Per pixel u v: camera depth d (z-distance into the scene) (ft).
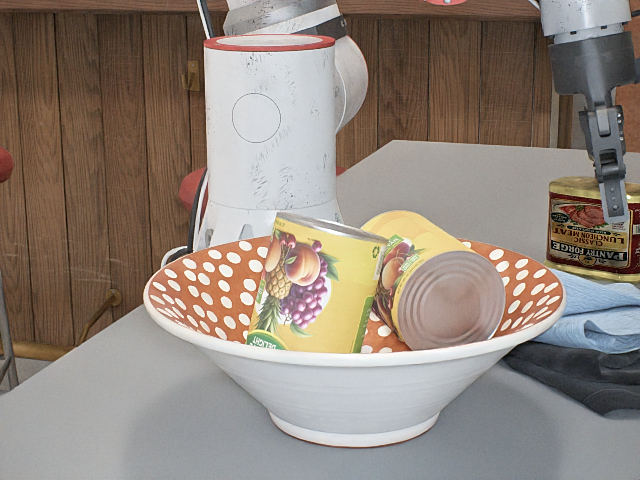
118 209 9.900
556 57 3.636
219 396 2.857
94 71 9.661
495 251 2.925
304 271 2.527
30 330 10.454
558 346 2.902
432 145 5.872
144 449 2.578
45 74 9.798
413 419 2.544
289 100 3.415
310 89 3.439
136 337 3.258
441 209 4.618
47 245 10.190
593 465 2.485
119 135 9.732
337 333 2.548
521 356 2.967
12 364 9.153
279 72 3.388
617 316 3.082
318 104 3.470
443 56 8.781
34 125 9.945
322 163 3.527
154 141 9.649
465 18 8.221
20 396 2.867
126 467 2.495
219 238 3.543
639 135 13.531
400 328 2.569
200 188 3.909
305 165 3.483
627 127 13.550
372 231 2.790
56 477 2.453
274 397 2.485
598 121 3.492
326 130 3.520
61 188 10.013
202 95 9.429
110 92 9.662
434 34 8.761
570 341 2.879
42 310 10.365
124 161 9.775
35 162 10.028
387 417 2.489
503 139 8.795
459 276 2.577
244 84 3.406
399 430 2.573
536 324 2.389
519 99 8.689
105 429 2.680
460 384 2.478
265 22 3.816
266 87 3.396
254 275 2.960
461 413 2.748
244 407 2.793
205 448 2.581
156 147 9.657
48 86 9.817
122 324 3.362
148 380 2.958
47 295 10.312
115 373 3.005
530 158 5.547
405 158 5.571
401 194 4.867
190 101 9.473
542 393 2.857
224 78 3.435
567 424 2.684
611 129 3.490
